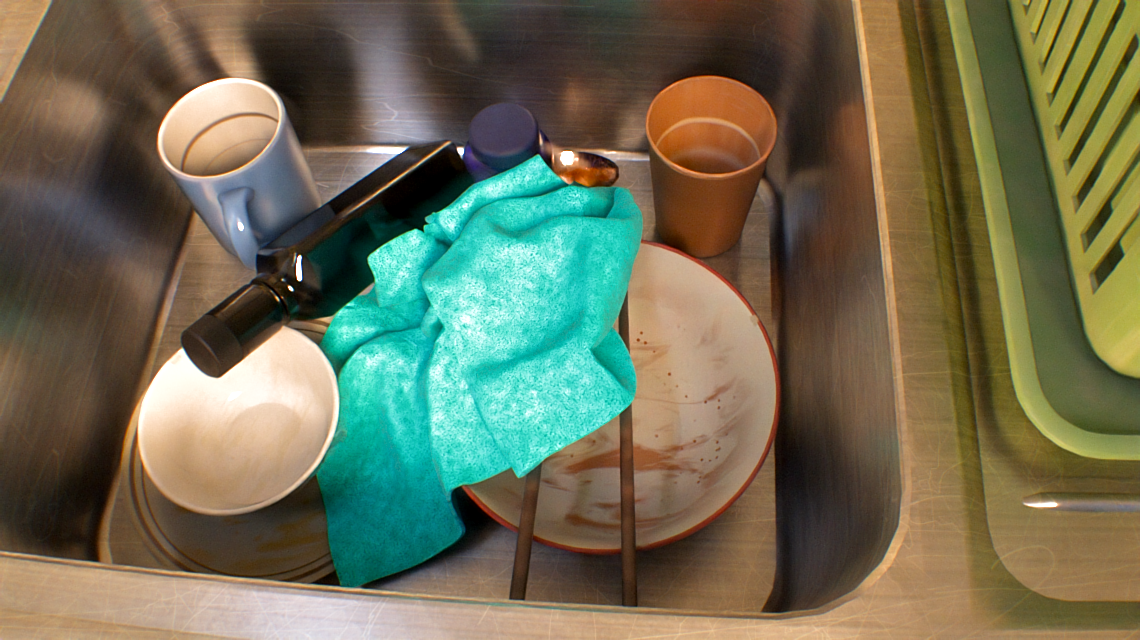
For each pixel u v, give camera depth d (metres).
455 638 0.309
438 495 0.501
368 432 0.534
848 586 0.348
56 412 0.486
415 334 0.558
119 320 0.546
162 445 0.492
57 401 0.487
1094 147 0.335
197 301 0.596
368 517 0.505
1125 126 0.347
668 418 0.534
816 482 0.462
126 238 0.551
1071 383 0.351
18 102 0.447
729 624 0.310
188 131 0.569
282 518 0.519
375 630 0.311
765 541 0.517
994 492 0.337
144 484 0.520
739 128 0.570
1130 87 0.303
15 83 0.444
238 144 0.607
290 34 0.566
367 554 0.494
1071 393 0.349
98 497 0.524
